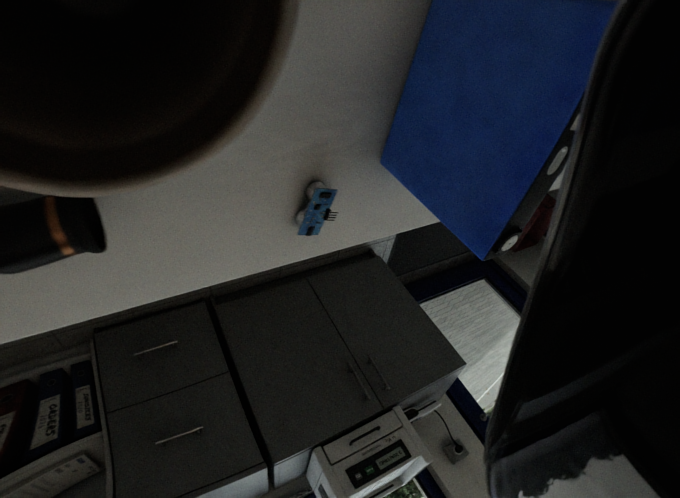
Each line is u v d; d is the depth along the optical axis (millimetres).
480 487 1620
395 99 269
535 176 192
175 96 127
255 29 113
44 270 216
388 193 338
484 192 222
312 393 1394
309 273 1892
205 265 286
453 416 1874
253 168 249
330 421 1328
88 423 1248
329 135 262
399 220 377
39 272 215
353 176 301
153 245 250
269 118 230
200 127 122
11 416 1241
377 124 277
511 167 203
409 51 247
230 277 309
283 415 1318
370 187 320
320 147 265
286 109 232
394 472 1276
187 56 130
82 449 1212
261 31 111
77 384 1340
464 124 225
